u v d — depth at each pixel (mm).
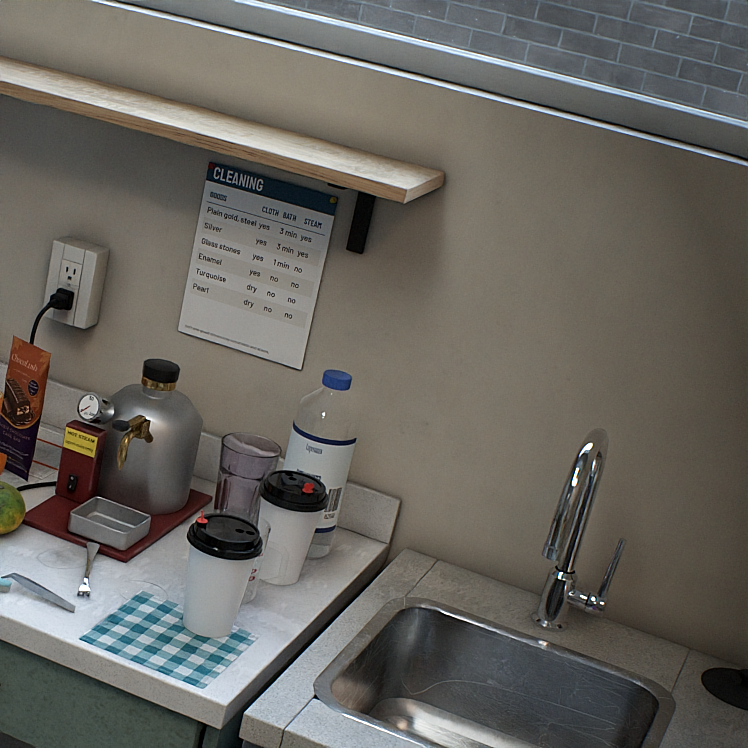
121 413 2345
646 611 2306
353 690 2150
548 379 2278
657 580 2287
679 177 2122
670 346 2189
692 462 2219
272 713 1949
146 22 2396
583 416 2270
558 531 2058
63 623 2065
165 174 2451
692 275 2150
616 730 2199
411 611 2272
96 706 2049
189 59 2383
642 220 2159
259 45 2329
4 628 2064
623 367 2226
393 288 2342
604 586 2233
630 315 2202
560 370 2267
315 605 2224
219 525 2069
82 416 2335
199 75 2383
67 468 2364
